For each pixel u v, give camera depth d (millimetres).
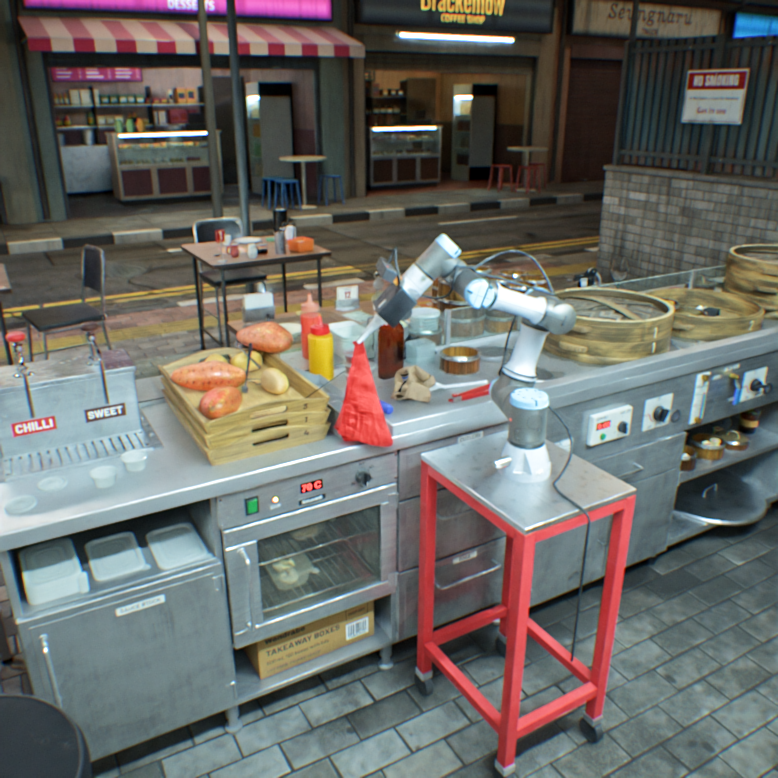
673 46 5934
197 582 1739
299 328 2942
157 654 1750
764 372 2647
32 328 5680
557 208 11786
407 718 2078
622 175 6545
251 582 1757
